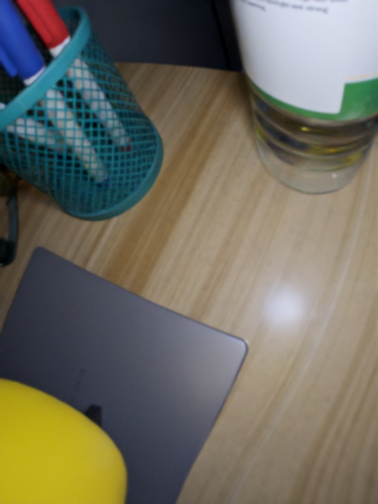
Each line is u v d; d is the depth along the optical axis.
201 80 0.197
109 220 0.174
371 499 0.083
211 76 0.195
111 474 0.052
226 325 0.130
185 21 0.535
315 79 0.072
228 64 0.806
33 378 0.134
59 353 0.135
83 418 0.065
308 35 0.060
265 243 0.140
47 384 0.130
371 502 0.083
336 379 0.104
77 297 0.145
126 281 0.155
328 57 0.063
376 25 0.051
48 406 0.060
